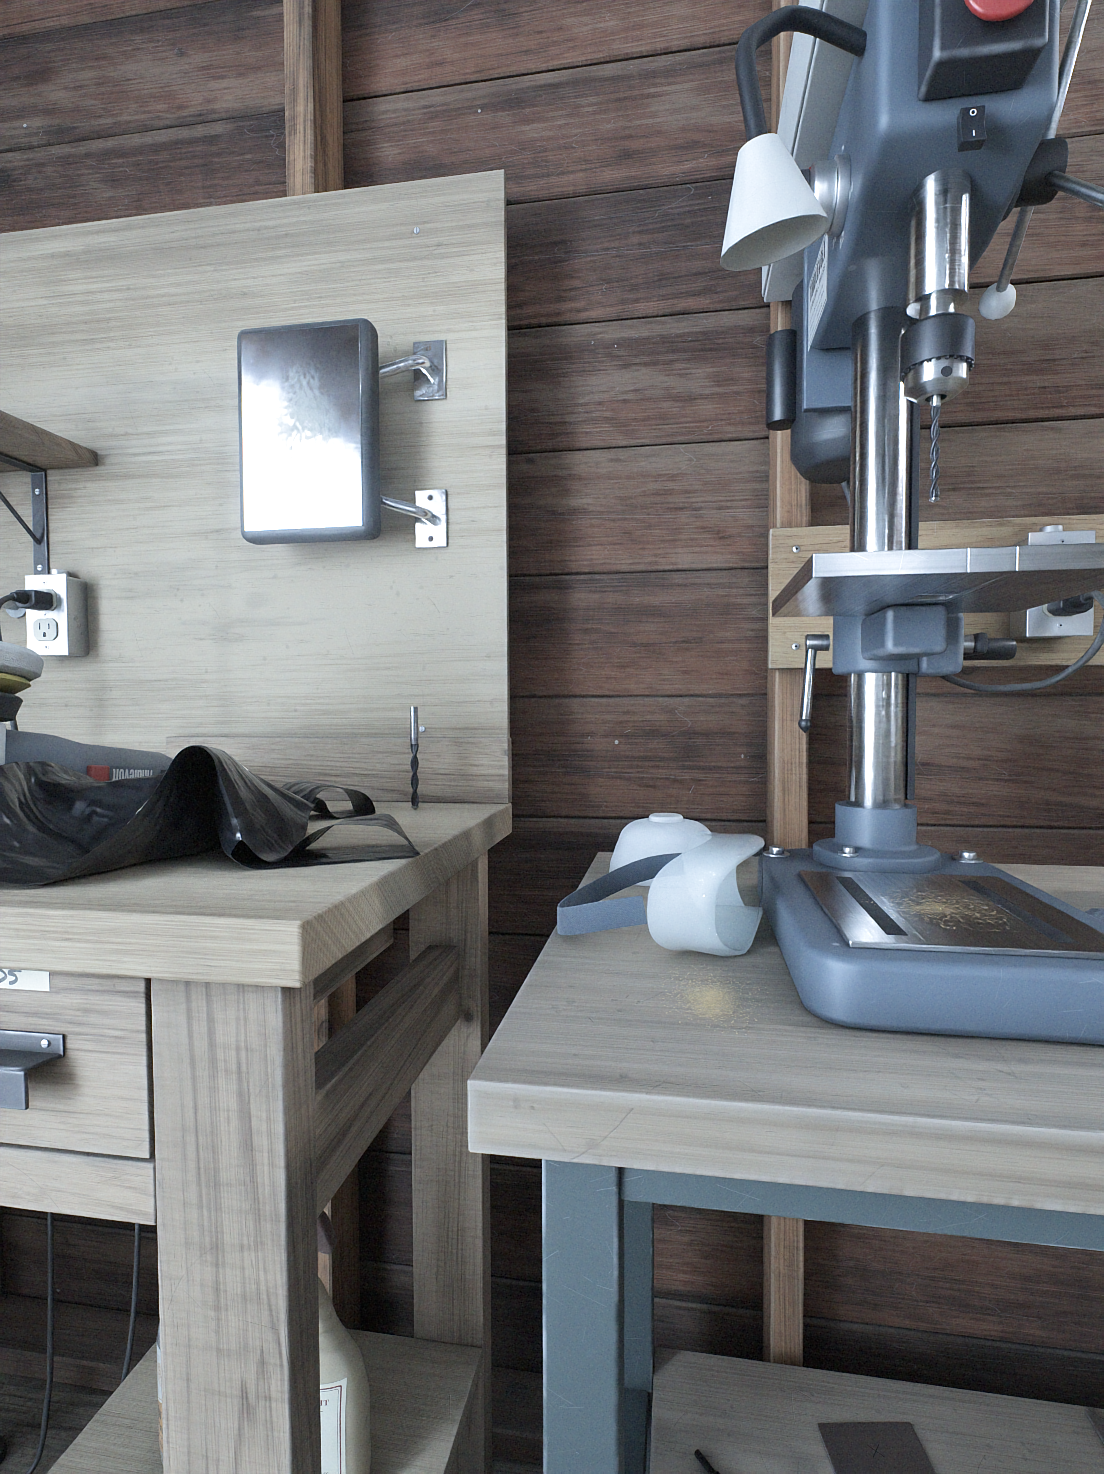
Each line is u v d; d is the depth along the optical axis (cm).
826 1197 35.2
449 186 87.2
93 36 105.1
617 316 94.6
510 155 96.0
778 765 84.8
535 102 95.2
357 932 46.4
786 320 82.8
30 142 107.4
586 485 96.0
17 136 107.8
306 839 55.1
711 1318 97.5
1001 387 87.4
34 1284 115.0
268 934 39.8
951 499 88.8
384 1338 88.7
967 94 42.9
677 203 92.7
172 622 95.4
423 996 74.2
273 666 93.3
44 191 107.3
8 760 57.4
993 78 41.8
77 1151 46.4
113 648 96.9
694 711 94.8
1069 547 39.1
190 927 40.6
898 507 60.3
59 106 106.4
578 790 97.8
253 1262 44.1
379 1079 63.4
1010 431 87.4
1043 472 87.0
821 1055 36.5
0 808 51.9
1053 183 49.2
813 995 40.7
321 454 83.1
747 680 93.5
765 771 93.7
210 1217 44.5
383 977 103.5
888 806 61.2
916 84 43.6
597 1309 36.8
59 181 106.8
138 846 50.4
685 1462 73.3
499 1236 102.1
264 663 93.5
